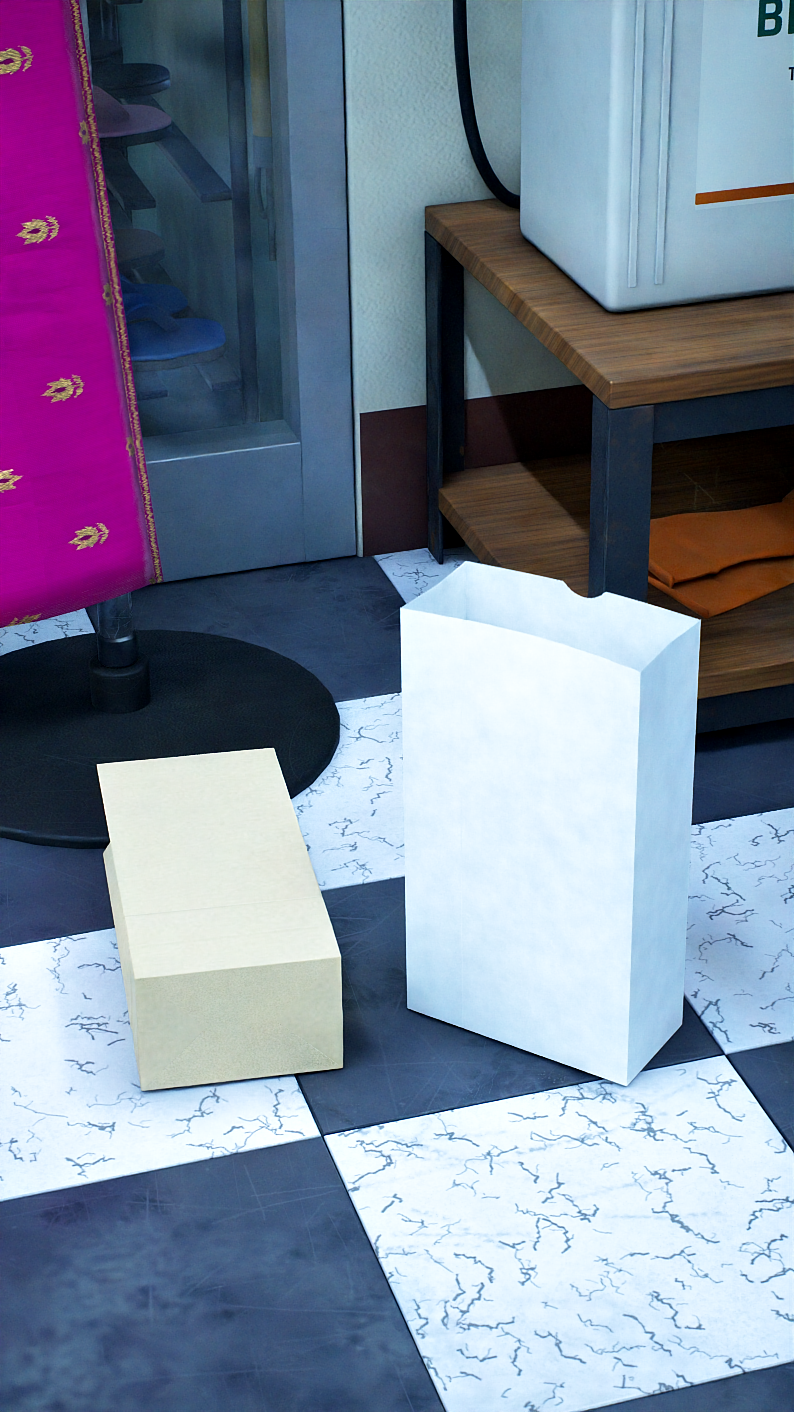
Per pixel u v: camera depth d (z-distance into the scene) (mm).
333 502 2102
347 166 1974
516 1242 1364
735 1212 1383
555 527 2009
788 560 1944
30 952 1617
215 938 1478
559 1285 1334
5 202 1628
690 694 1417
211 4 2339
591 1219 1380
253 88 2014
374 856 1712
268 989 1463
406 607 1427
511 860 1456
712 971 1585
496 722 1420
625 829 1400
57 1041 1532
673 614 1413
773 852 1708
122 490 1753
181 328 2297
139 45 2701
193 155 2236
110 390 1718
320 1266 1350
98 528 1754
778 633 1839
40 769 1789
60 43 1603
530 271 1853
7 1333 1309
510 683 1406
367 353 2047
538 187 1859
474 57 1959
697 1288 1330
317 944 1473
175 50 2526
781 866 1692
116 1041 1531
